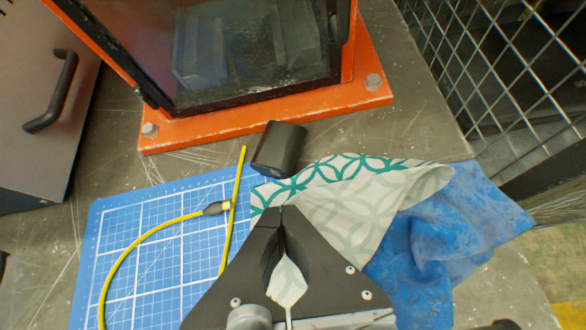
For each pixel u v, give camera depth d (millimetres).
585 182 264
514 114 463
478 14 655
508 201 232
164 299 244
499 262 217
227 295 107
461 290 213
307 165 284
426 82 306
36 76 295
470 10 651
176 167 310
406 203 210
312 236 138
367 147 282
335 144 289
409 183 179
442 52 546
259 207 247
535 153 486
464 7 638
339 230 195
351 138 290
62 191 299
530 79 487
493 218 224
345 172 260
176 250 263
